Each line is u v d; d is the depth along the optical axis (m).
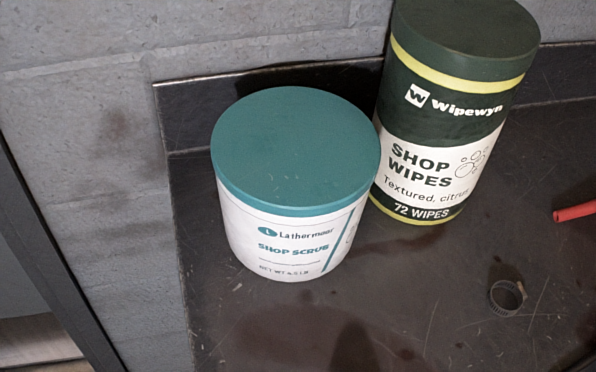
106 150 0.569
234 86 0.536
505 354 0.441
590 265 0.505
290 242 0.424
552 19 0.571
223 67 0.523
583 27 0.590
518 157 0.604
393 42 0.424
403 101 0.434
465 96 0.397
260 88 0.546
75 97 0.506
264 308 0.467
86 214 0.641
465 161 0.456
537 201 0.560
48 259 0.672
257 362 0.433
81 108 0.518
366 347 0.445
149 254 0.736
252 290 0.479
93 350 0.902
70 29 0.448
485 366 0.434
